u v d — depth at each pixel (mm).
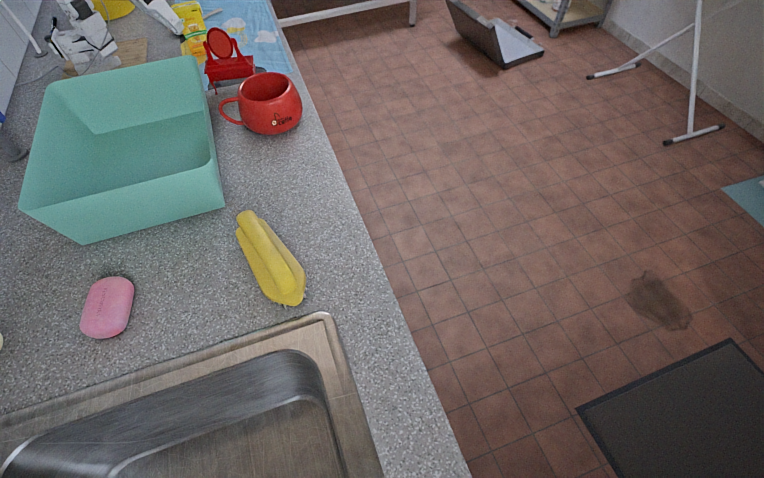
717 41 2081
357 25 2812
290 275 510
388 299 553
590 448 1232
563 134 2085
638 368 1371
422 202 1835
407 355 506
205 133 767
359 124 2174
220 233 628
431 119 2184
